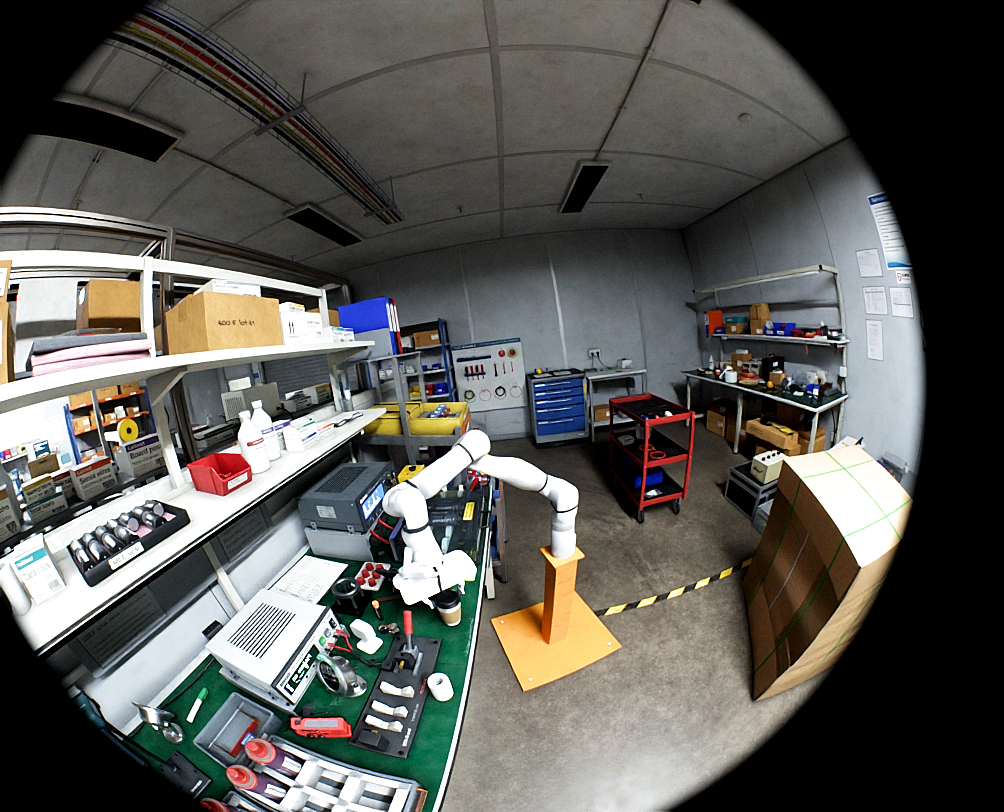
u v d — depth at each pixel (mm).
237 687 353
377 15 523
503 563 1618
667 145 1418
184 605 453
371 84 1002
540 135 1604
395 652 546
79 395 2049
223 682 351
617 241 3702
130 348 348
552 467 3235
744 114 616
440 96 1182
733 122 775
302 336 961
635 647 866
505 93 1164
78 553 177
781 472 744
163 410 570
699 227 2911
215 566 612
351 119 1269
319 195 2106
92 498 367
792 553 474
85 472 369
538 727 606
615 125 1328
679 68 565
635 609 1111
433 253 4269
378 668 501
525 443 4173
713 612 804
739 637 542
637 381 3971
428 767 218
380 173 1985
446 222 3255
